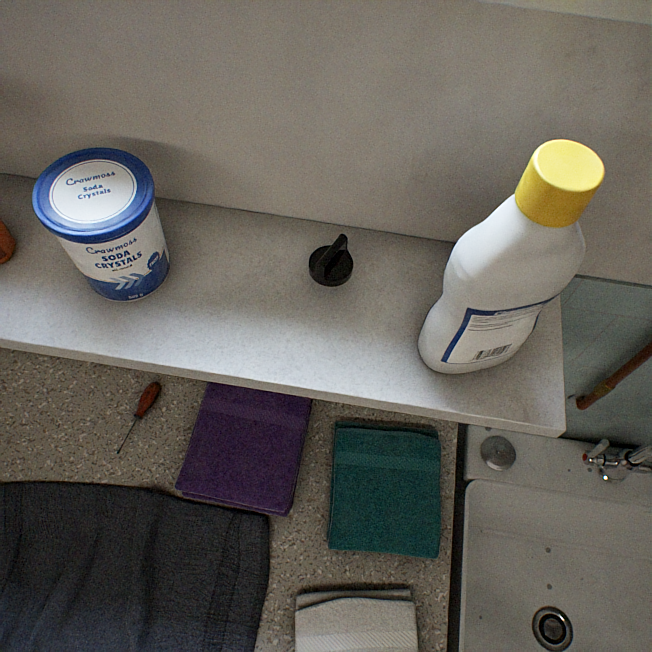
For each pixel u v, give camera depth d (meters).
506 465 1.083
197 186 0.664
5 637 0.860
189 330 0.604
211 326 0.608
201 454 0.948
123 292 0.597
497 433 1.120
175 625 0.890
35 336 0.592
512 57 0.466
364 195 0.634
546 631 1.233
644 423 1.026
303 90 0.525
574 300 0.733
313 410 1.077
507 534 1.328
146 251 0.563
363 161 0.590
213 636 0.879
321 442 1.048
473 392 0.586
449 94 0.505
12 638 0.869
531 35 0.448
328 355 0.598
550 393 0.589
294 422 0.985
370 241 0.673
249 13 0.468
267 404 0.996
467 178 0.588
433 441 1.023
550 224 0.396
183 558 0.937
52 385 1.076
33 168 0.681
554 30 0.441
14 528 0.946
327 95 0.526
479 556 1.303
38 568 0.919
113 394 1.073
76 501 0.971
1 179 0.691
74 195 0.523
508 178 0.580
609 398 0.960
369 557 0.956
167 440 1.036
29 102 0.590
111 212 0.515
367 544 0.930
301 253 0.659
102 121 0.598
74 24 0.502
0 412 1.046
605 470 1.076
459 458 1.358
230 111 0.560
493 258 0.431
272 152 0.599
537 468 1.090
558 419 0.576
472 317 0.490
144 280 0.594
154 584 0.911
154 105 0.568
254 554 0.942
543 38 0.448
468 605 1.253
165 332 0.602
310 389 0.580
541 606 1.259
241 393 1.004
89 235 0.500
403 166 0.588
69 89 0.567
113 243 0.523
